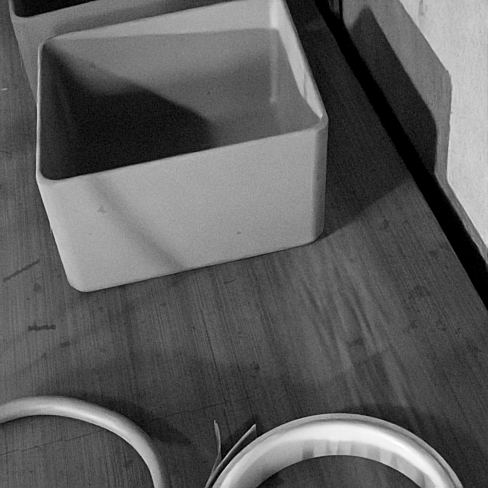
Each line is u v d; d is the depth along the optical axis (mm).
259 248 435
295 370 391
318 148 414
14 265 454
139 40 493
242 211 423
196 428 375
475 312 402
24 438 381
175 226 422
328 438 356
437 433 362
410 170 521
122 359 405
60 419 385
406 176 470
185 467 363
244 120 511
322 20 582
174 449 369
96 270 427
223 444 368
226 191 417
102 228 416
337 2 620
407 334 398
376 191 464
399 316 405
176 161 404
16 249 462
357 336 400
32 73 520
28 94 558
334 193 467
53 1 611
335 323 406
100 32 489
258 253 438
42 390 397
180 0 520
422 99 483
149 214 416
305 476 354
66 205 407
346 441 356
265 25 500
